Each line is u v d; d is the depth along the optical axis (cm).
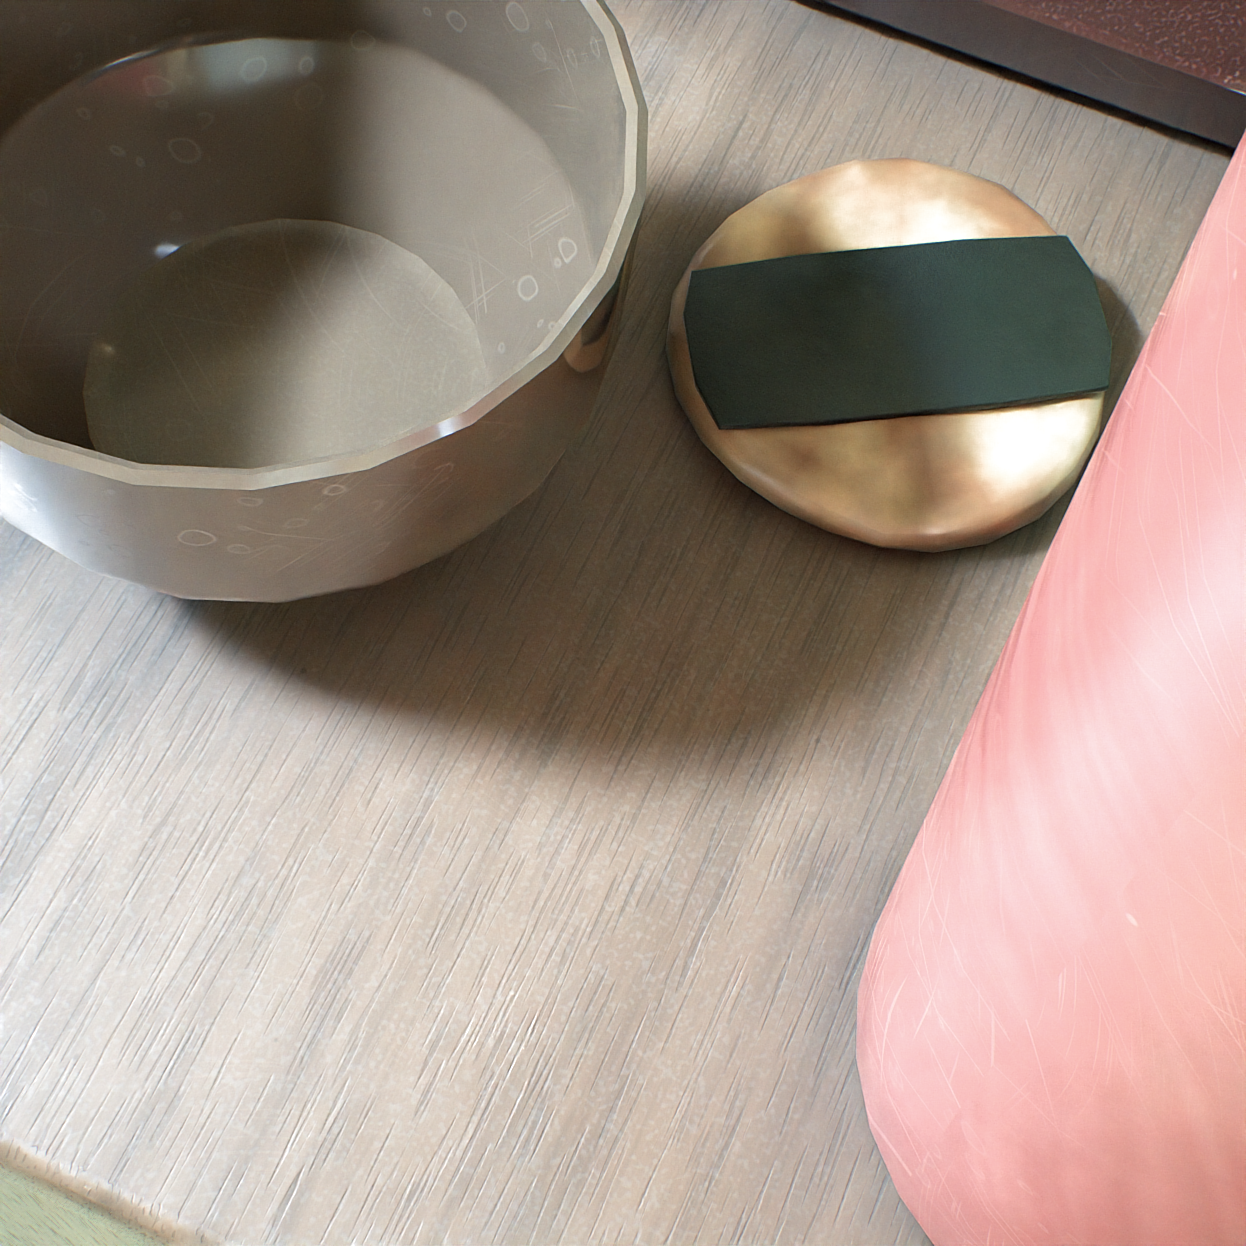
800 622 32.3
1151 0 37.7
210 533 26.7
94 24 32.0
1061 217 36.0
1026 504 32.4
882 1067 27.0
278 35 33.3
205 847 30.3
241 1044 29.1
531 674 31.7
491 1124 28.7
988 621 32.4
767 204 34.8
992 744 20.5
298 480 25.6
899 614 32.4
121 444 32.7
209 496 25.7
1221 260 13.9
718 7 37.8
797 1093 29.0
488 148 33.1
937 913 23.1
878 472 32.6
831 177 35.1
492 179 33.2
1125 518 15.9
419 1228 28.0
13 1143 28.4
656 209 35.8
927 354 33.4
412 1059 29.0
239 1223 28.0
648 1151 28.6
